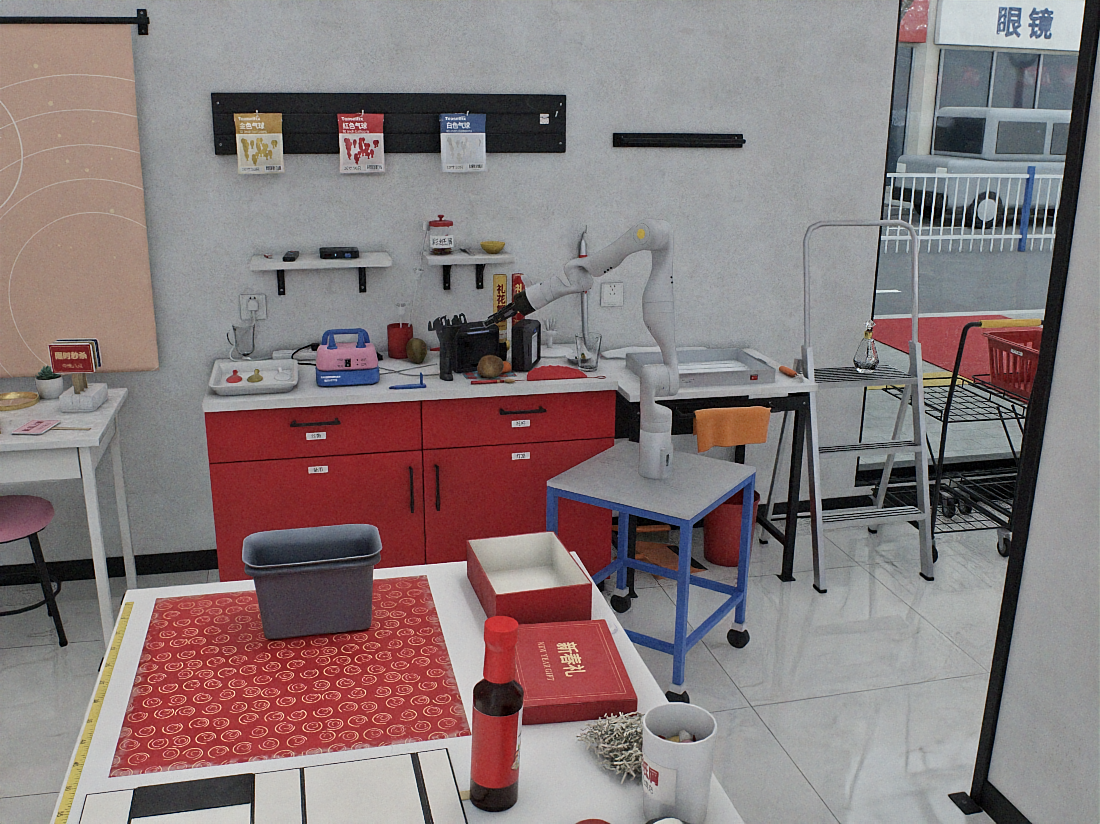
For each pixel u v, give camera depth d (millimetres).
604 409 3399
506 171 3647
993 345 4168
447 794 1241
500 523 3426
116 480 3420
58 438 2886
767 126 3825
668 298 2936
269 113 3395
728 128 3792
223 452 3144
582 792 1252
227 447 3142
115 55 3185
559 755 1324
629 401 3393
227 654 1554
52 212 3271
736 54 3721
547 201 3712
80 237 3311
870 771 2674
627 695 1407
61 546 3647
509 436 3348
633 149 3731
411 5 3417
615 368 3720
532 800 1236
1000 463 4581
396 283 3667
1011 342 4039
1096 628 2121
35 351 3372
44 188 3245
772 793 2587
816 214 3970
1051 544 2247
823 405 4213
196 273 3497
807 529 4224
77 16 3130
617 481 2998
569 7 3538
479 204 3658
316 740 1347
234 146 3392
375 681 1489
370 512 3309
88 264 3339
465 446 3322
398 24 3425
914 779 2640
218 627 1634
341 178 3522
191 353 3567
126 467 3624
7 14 3142
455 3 3448
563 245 3771
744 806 2538
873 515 3744
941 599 3625
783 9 3714
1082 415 2132
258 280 3552
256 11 3311
